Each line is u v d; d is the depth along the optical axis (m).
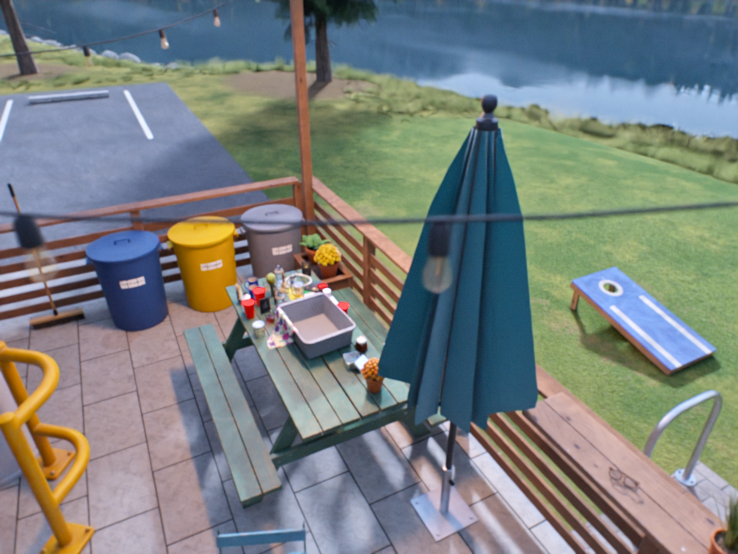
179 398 4.317
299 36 4.870
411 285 2.631
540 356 4.792
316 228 5.934
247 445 3.345
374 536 3.288
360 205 7.733
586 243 6.715
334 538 3.276
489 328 2.424
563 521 3.382
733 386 4.463
